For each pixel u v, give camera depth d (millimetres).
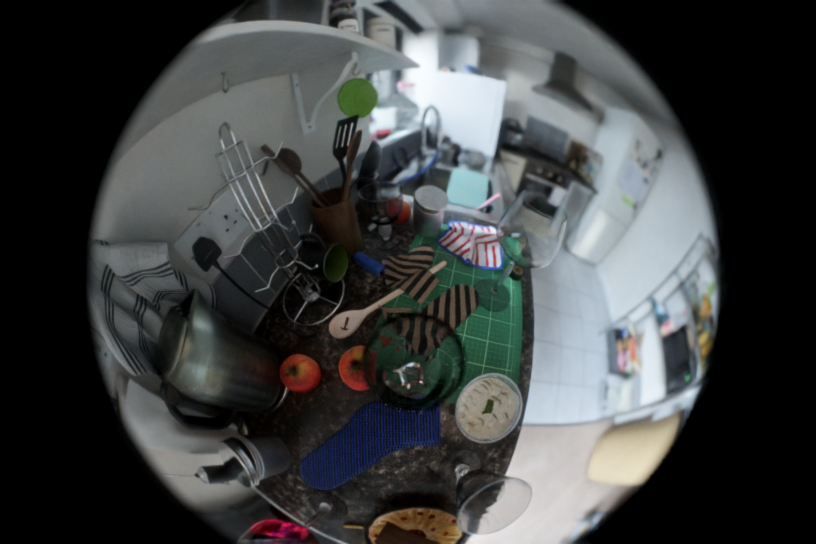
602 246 1344
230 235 232
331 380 281
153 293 73
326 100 302
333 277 380
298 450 190
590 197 1235
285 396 244
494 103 729
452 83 714
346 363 244
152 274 63
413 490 158
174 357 73
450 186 755
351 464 184
